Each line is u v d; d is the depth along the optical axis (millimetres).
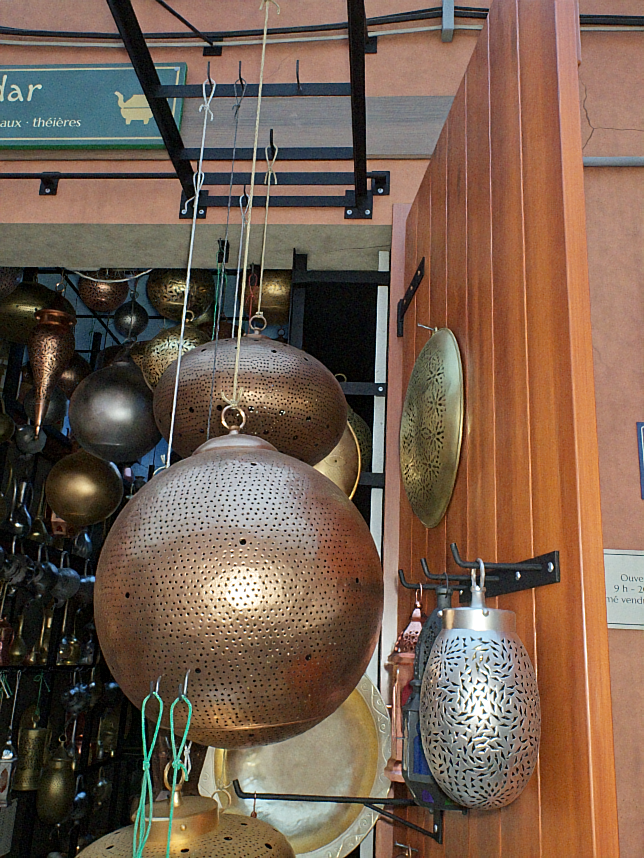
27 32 1821
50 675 3139
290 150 1503
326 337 2019
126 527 784
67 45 1819
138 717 4340
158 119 1421
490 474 905
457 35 1758
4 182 1741
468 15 1737
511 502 826
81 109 1745
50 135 1731
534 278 809
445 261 1212
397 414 1508
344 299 1800
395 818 1000
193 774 997
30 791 3019
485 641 659
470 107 1131
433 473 1161
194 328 1822
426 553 1189
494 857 794
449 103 1693
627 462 1450
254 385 1168
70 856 3432
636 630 1364
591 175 1629
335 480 1544
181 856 743
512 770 628
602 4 1750
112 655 768
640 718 1323
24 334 2483
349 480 1555
